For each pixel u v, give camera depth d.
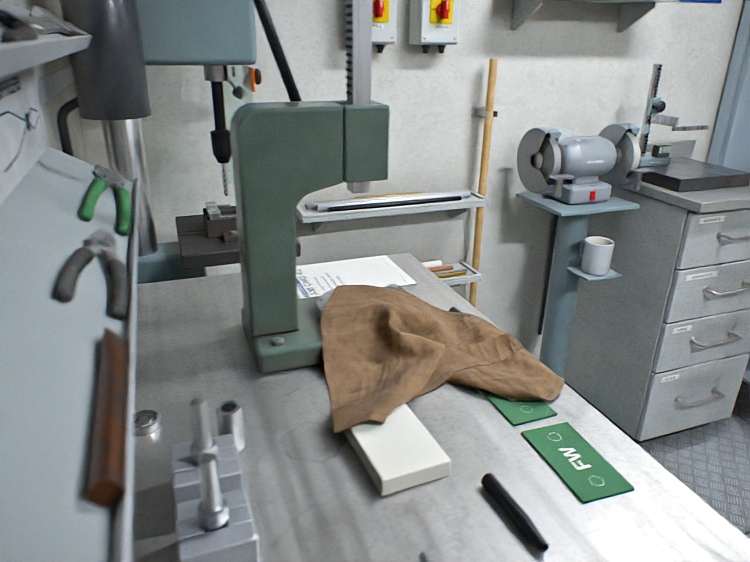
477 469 0.594
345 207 1.575
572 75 1.792
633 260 1.829
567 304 1.856
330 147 0.709
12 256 0.478
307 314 0.837
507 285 2.007
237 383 0.732
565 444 0.628
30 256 0.495
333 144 0.709
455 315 0.888
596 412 0.687
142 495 0.554
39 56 0.420
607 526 0.527
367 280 1.035
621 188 1.841
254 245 0.722
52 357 0.379
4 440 0.294
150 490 0.560
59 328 0.415
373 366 0.764
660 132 1.994
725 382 1.946
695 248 1.658
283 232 0.729
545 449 0.620
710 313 1.787
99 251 0.559
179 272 1.245
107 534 0.273
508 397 0.700
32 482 0.279
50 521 0.264
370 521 0.529
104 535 0.272
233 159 0.724
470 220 1.857
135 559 0.487
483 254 1.924
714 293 1.708
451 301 0.966
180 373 0.752
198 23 1.062
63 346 0.397
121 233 0.655
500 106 1.746
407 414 0.645
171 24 1.048
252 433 0.642
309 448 0.620
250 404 0.692
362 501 0.551
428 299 0.972
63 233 0.578
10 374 0.342
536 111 1.795
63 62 1.220
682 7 1.840
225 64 1.110
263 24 0.753
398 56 1.583
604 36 1.781
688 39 1.893
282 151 0.691
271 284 0.749
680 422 1.941
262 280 0.742
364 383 0.733
